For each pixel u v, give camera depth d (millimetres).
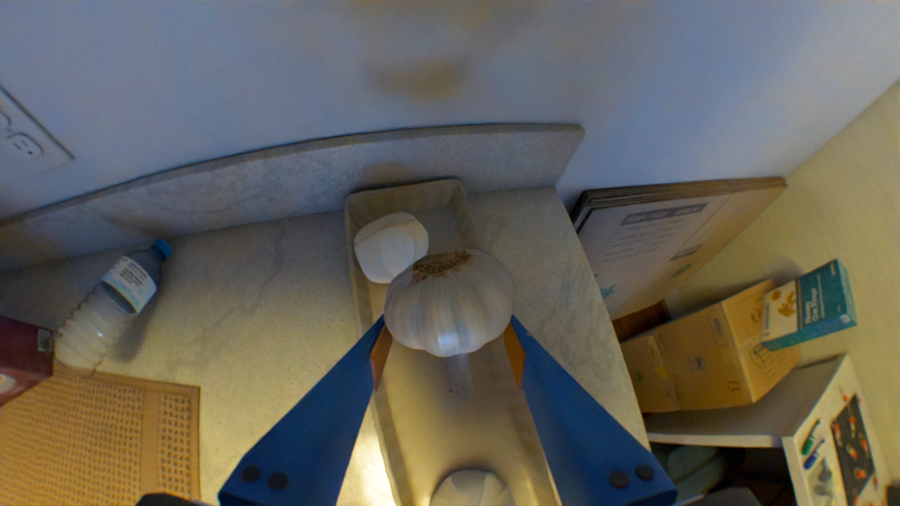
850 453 309
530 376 98
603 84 272
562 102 287
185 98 170
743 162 506
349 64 202
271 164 245
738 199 586
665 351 873
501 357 261
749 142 433
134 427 169
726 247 983
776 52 235
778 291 635
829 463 311
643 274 813
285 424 60
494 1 182
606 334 303
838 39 205
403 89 237
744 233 892
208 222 281
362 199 307
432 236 327
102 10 87
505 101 273
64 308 199
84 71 107
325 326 270
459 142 287
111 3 87
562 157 344
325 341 263
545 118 304
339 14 165
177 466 166
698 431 673
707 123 358
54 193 164
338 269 301
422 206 340
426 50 209
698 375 719
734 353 601
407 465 213
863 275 447
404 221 255
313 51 183
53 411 140
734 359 598
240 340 246
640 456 51
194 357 226
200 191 239
